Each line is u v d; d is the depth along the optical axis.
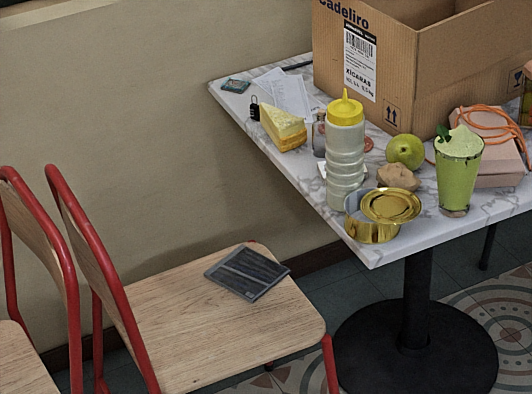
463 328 2.665
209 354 2.039
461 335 2.641
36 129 2.248
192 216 2.591
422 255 2.375
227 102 2.238
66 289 1.740
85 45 2.195
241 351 2.041
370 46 2.043
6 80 2.153
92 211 2.437
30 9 2.166
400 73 1.997
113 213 2.469
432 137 2.090
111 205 2.454
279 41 2.427
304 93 2.250
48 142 2.280
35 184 2.323
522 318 2.718
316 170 2.024
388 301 2.768
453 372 2.539
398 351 2.582
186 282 2.210
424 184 1.971
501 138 1.967
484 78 2.096
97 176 2.390
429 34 1.926
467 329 2.664
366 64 2.078
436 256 2.928
